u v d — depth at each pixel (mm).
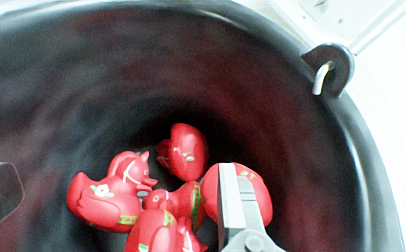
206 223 391
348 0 1724
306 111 245
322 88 228
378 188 186
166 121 380
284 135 275
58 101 234
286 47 239
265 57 255
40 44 196
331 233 197
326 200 216
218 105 333
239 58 270
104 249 343
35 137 223
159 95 329
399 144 1804
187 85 319
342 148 213
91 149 317
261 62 260
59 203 269
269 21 241
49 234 242
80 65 234
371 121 1848
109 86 278
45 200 245
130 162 287
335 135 220
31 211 224
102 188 270
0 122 191
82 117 273
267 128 296
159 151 383
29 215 222
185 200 318
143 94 318
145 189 293
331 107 222
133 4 224
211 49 272
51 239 243
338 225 195
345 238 185
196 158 344
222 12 241
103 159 356
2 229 195
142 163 294
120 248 349
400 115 1940
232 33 253
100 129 313
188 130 343
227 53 271
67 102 244
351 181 199
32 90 206
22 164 215
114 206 258
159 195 321
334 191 211
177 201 325
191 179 350
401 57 2260
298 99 249
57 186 265
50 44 202
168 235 242
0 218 104
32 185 227
